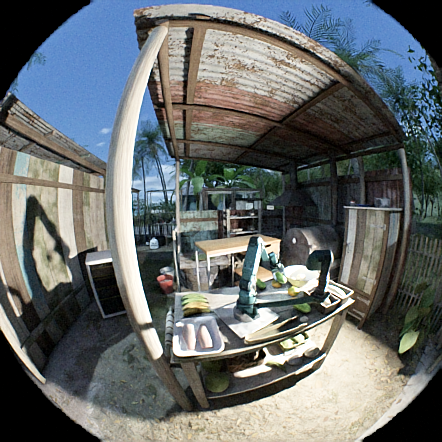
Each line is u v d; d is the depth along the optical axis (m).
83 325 1.095
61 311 0.890
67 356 0.501
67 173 1.331
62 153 1.137
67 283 1.195
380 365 0.513
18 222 0.474
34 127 0.491
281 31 0.429
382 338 0.831
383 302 1.302
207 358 0.495
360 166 1.725
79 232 1.684
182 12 0.286
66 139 1.064
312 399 0.523
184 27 0.413
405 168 1.023
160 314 1.760
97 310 1.503
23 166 0.475
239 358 0.895
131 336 1.248
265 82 0.981
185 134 2.144
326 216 2.613
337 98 0.939
